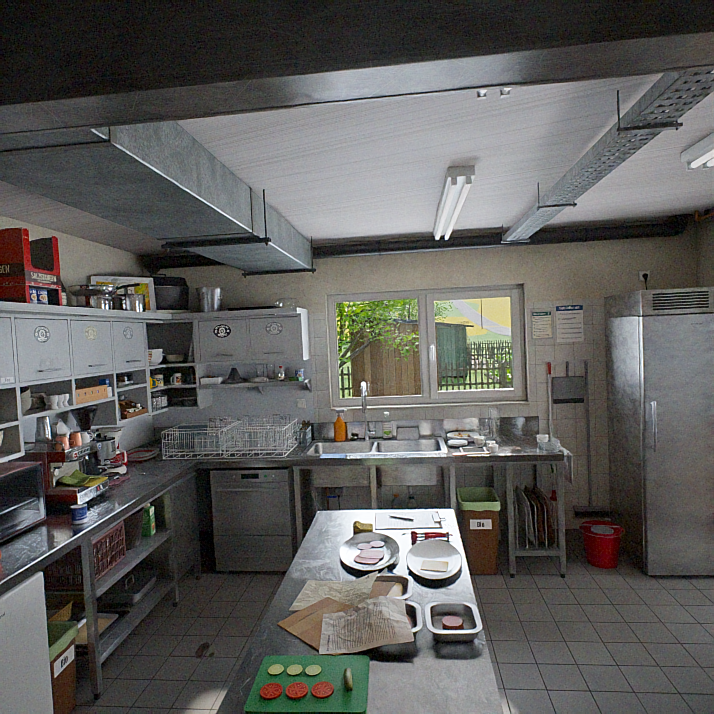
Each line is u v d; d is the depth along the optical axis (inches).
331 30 15.37
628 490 151.69
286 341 165.13
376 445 164.20
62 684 97.82
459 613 65.26
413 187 111.85
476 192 118.43
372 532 92.69
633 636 116.83
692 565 139.82
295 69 13.82
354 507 177.34
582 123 80.61
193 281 179.66
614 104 74.14
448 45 15.04
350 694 51.49
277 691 52.10
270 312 159.00
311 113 72.30
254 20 15.60
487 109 73.77
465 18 14.95
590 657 110.21
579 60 13.75
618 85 68.24
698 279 161.45
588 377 167.11
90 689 107.63
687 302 136.97
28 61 16.42
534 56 13.44
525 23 14.78
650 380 138.75
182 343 180.81
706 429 137.82
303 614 67.04
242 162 90.92
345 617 65.20
